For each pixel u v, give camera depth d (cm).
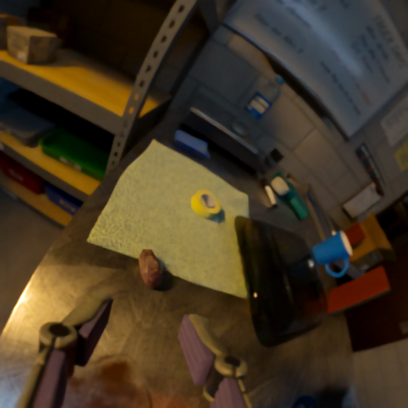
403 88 46.0
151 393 11.7
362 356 107.3
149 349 14.7
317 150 83.4
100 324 5.3
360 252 81.1
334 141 77.6
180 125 51.6
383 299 116.9
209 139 52.9
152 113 56.8
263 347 21.3
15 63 29.2
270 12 43.8
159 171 32.8
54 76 36.0
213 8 31.9
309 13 39.9
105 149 82.7
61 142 68.7
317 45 48.5
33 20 34.1
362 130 69.0
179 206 30.1
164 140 40.9
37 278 12.7
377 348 99.1
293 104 70.5
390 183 84.0
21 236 73.2
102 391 9.8
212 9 32.0
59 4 41.3
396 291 107.9
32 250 73.8
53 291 13.1
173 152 39.4
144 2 44.9
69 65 44.5
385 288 24.5
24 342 8.7
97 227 19.8
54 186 87.5
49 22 36.1
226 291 24.5
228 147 54.1
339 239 42.5
